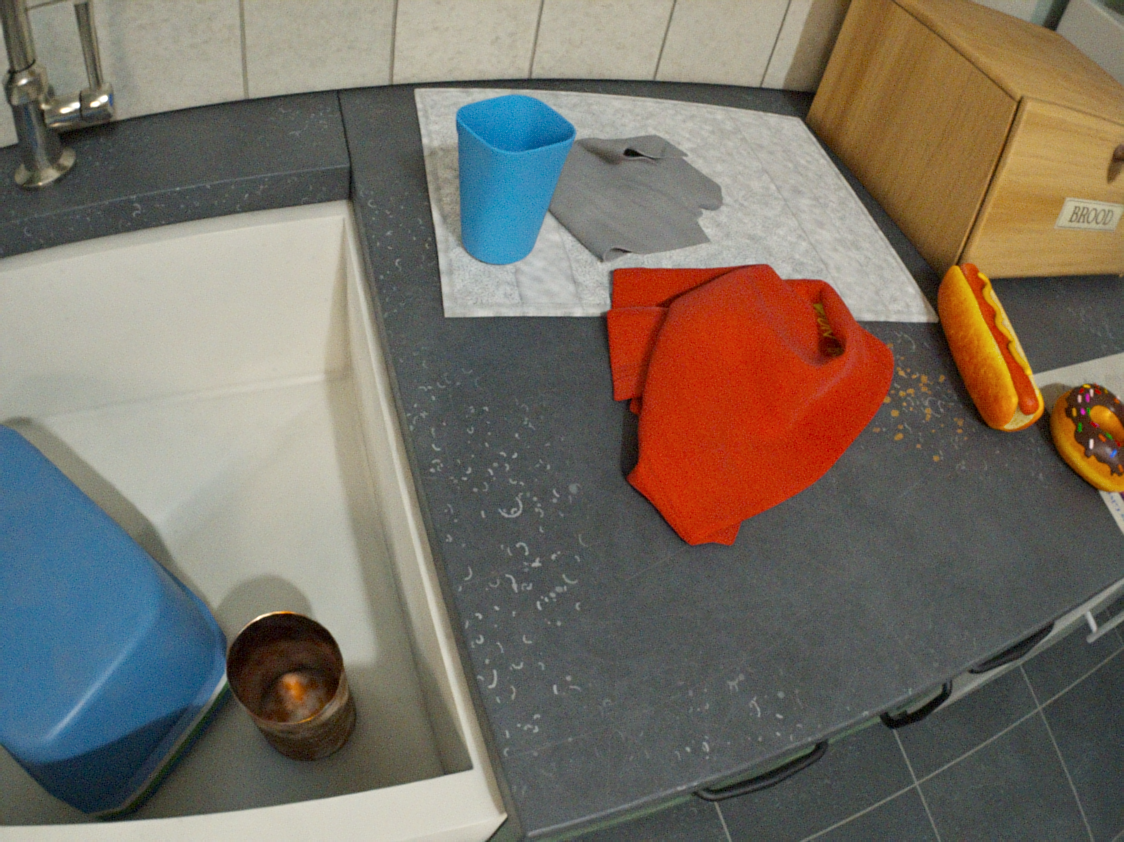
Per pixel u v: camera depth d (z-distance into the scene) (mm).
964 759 1248
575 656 357
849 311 502
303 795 487
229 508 619
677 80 733
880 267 587
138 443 640
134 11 496
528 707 338
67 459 614
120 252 528
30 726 354
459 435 425
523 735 329
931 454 474
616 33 669
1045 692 1356
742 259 557
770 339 461
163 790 464
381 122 608
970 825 1160
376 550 620
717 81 746
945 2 590
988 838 1143
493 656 351
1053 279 656
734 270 497
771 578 399
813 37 723
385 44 611
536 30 648
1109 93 577
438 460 413
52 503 447
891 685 367
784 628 381
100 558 432
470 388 447
